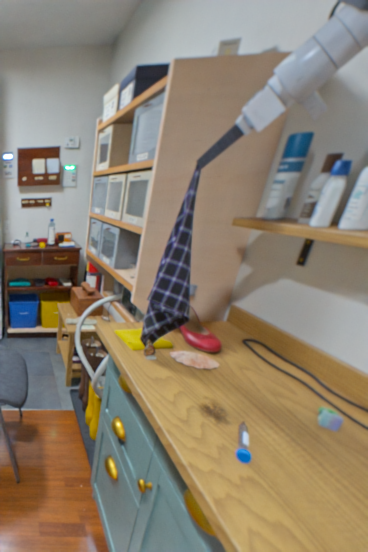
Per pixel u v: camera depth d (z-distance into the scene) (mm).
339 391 700
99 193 1631
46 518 1368
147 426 808
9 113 2486
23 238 2899
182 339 955
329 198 635
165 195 939
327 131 738
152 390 725
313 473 509
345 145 699
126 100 1184
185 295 738
